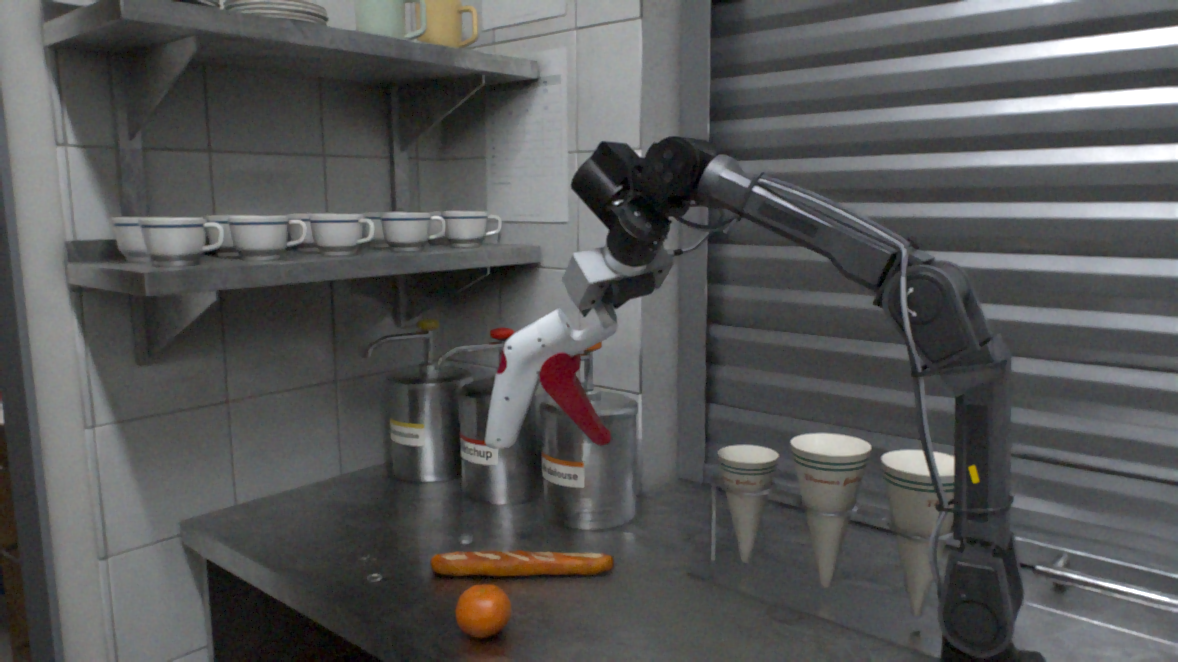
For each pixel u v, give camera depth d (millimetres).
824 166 1327
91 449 1249
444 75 1434
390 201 1605
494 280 1635
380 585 1119
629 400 1335
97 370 1245
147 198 1275
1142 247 1065
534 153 1521
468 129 1631
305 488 1498
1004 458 732
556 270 1524
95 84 1208
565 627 1006
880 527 1289
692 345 1483
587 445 1274
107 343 1252
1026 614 1029
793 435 1386
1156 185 1046
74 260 1186
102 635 1291
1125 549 1092
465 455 1426
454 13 1425
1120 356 1087
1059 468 1137
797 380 1385
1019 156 1146
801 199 820
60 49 1171
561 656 943
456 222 1447
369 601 1075
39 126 1166
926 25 1217
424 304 1599
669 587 1108
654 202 876
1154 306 1057
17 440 1226
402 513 1375
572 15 1429
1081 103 1098
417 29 1434
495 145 1584
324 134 1487
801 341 1370
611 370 1467
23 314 1164
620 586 1111
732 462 1094
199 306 1148
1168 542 1065
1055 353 1137
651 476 1482
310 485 1514
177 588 1366
